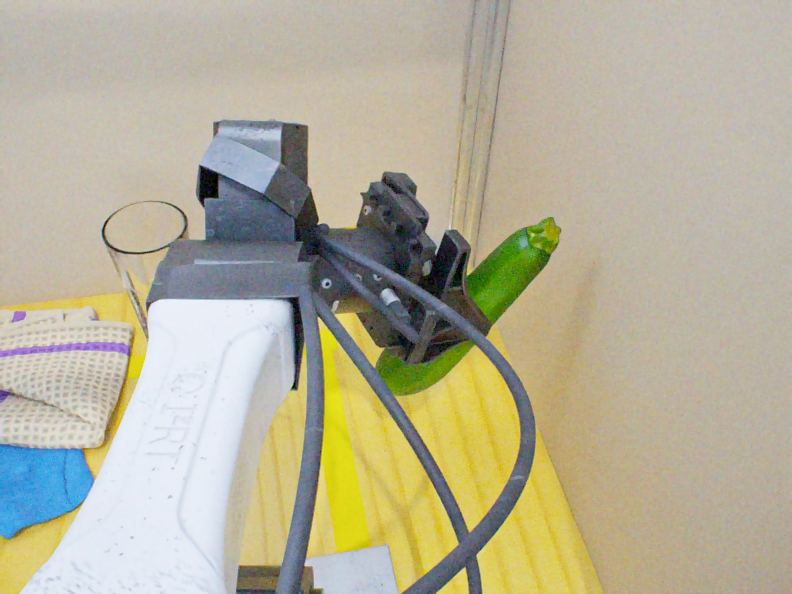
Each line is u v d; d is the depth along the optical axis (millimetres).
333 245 449
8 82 678
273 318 339
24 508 662
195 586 221
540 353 724
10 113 698
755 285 391
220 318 333
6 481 681
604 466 607
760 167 376
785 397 378
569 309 640
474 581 359
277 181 418
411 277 481
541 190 670
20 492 677
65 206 779
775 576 404
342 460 723
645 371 520
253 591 446
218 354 312
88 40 666
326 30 704
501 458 731
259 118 754
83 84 693
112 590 219
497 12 694
